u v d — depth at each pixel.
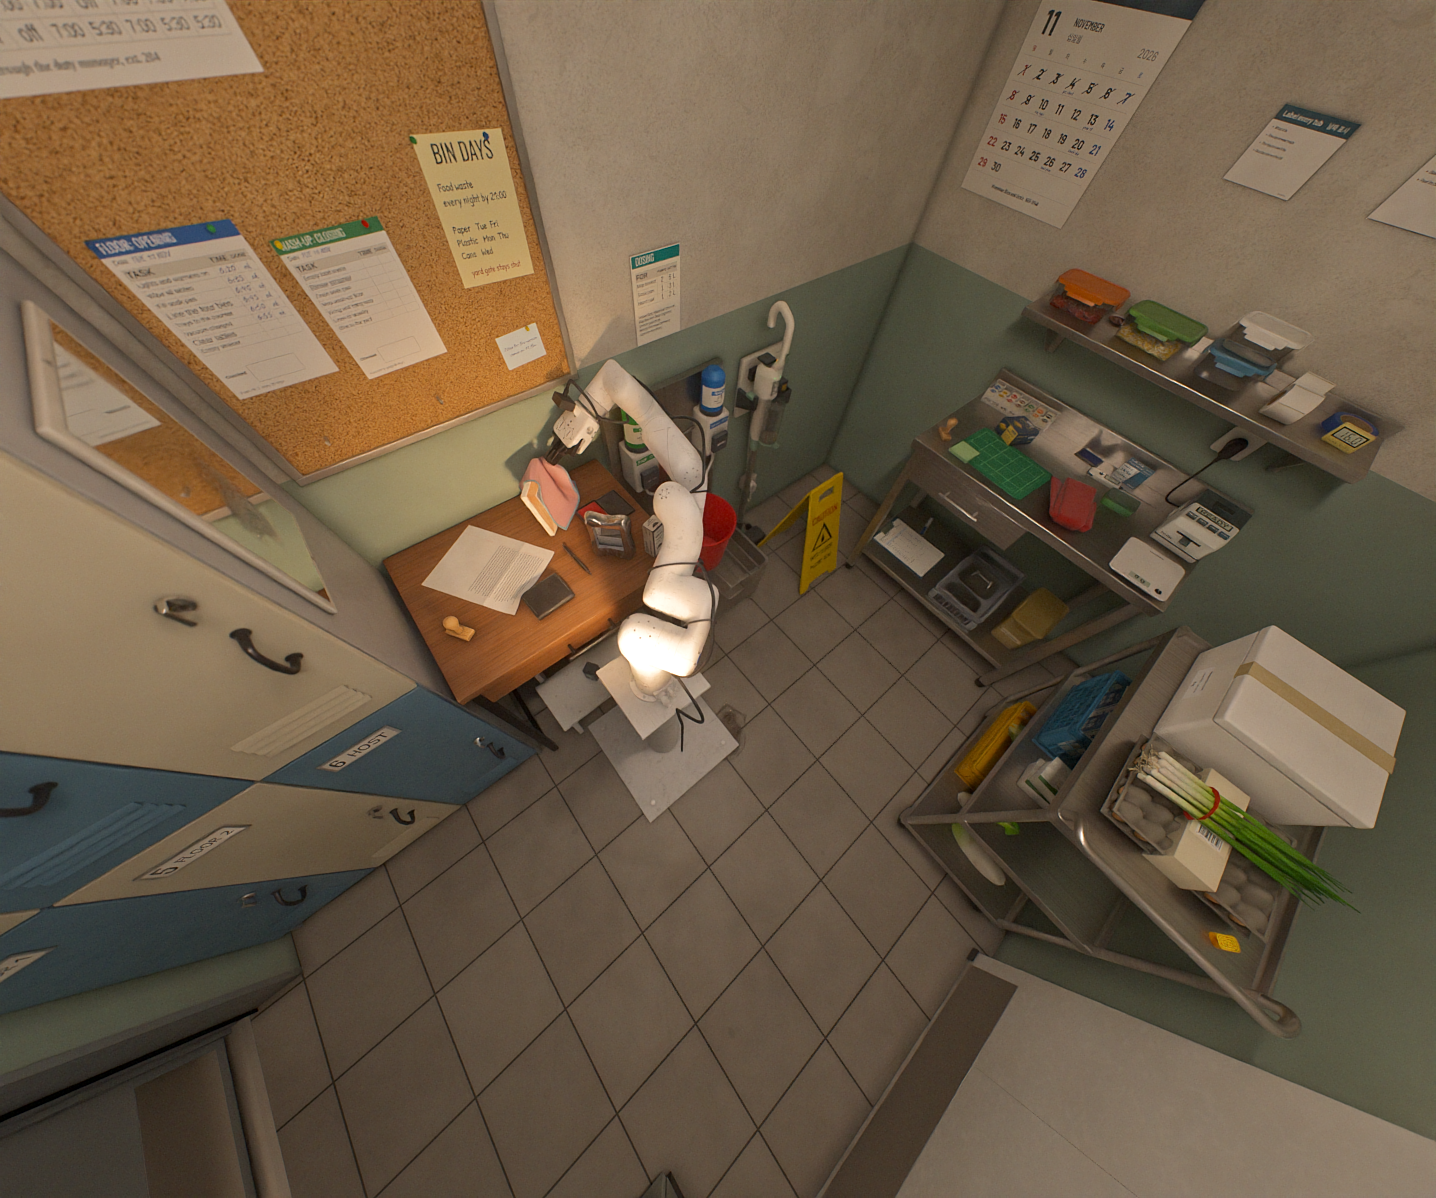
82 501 0.391
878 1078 1.305
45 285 0.547
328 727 0.800
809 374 1.846
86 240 0.540
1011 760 1.321
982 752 1.568
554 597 1.094
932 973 1.439
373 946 1.383
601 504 1.278
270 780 0.799
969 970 1.419
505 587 1.119
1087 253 1.311
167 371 0.668
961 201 1.479
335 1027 1.286
